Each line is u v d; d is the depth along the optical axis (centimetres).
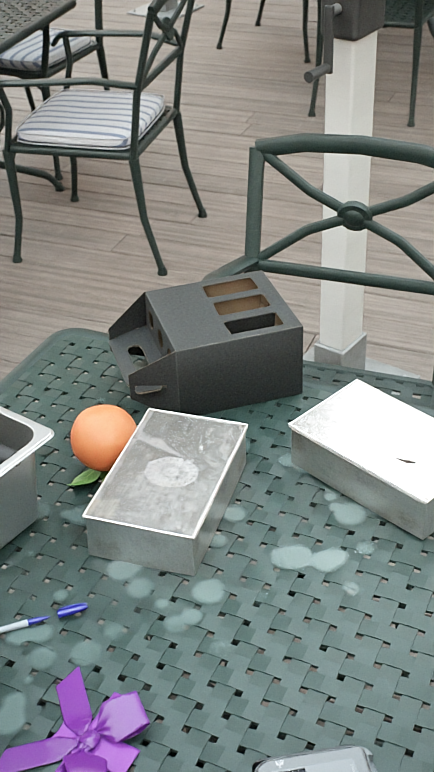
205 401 162.2
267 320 164.4
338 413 150.5
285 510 144.7
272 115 471.4
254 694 119.1
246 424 149.1
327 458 145.9
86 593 133.1
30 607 131.4
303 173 416.8
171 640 126.1
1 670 123.4
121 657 124.2
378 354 306.6
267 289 169.5
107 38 579.5
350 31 227.9
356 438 145.5
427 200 391.9
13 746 114.5
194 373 158.5
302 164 424.3
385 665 121.9
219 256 361.0
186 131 459.3
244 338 157.8
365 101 243.1
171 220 386.2
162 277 350.3
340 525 141.7
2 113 385.0
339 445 144.3
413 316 323.6
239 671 121.8
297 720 115.9
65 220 389.5
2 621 129.6
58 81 317.5
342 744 113.2
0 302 340.9
